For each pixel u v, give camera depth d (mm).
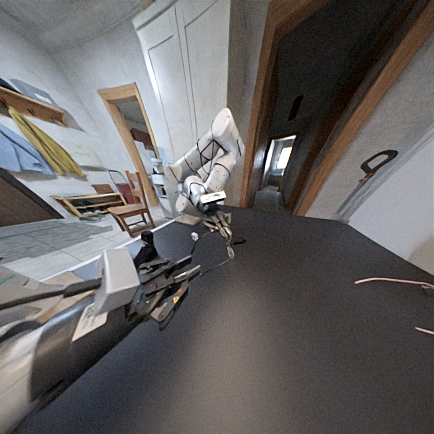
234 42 1028
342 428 244
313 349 300
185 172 641
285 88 2705
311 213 1556
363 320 361
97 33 1874
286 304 370
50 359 125
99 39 1900
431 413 275
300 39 1926
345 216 872
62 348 128
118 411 250
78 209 2554
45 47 2337
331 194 1392
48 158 2285
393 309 397
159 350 292
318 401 255
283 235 722
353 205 831
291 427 236
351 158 1231
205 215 377
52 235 1990
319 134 2288
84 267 520
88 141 2631
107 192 2773
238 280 436
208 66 1058
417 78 1035
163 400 249
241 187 1817
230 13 934
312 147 2381
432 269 521
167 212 2466
